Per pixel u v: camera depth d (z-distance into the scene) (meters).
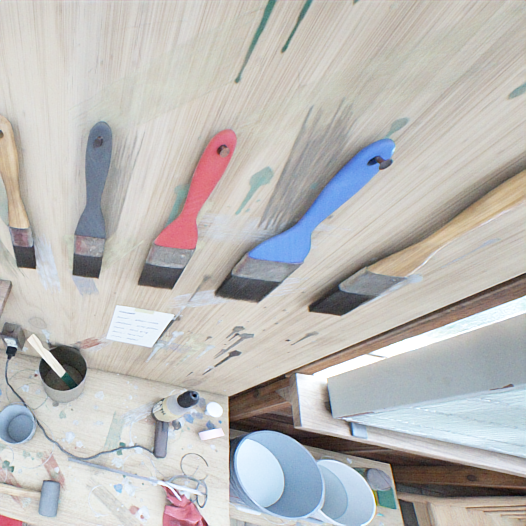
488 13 0.179
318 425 0.627
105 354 0.843
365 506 0.988
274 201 0.317
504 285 0.358
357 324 0.465
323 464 1.092
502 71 0.198
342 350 0.569
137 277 0.491
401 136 0.242
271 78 0.229
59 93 0.273
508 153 0.235
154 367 0.843
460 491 1.474
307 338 0.532
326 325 0.486
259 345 0.595
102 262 0.478
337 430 0.620
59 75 0.261
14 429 0.917
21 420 0.928
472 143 0.235
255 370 0.703
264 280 0.392
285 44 0.211
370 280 0.351
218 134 0.259
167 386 0.945
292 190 0.302
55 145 0.319
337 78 0.220
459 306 0.399
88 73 0.254
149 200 0.353
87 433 0.899
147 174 0.324
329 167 0.275
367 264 0.361
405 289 0.381
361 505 1.001
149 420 0.902
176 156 0.299
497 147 0.234
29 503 0.827
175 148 0.293
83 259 0.445
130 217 0.383
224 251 0.396
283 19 0.201
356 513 1.000
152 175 0.324
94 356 0.879
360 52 0.206
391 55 0.204
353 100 0.229
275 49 0.214
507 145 0.231
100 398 0.943
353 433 0.607
